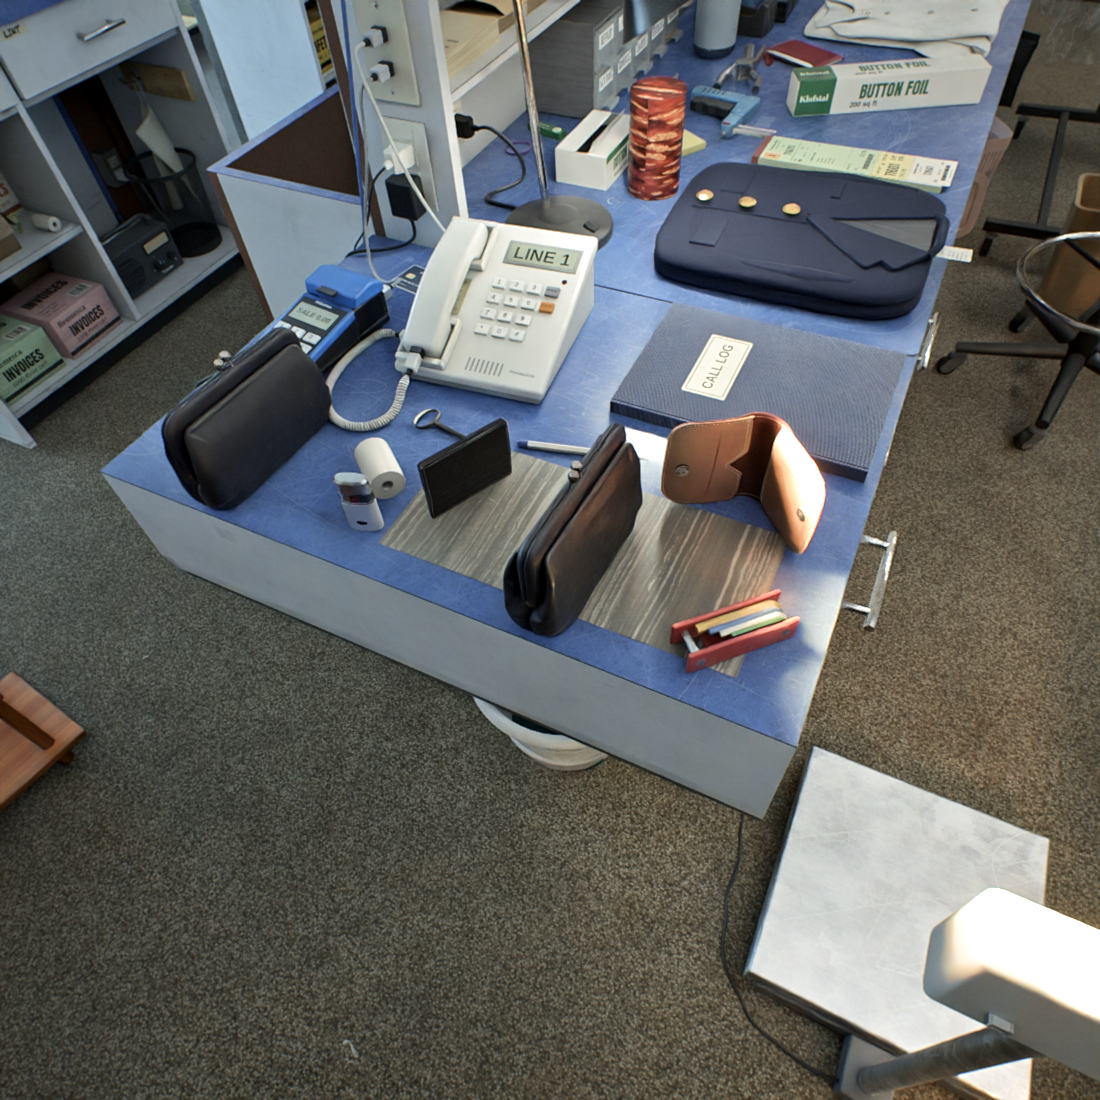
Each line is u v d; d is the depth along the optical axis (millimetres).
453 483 763
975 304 2370
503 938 1322
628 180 1171
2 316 2179
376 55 928
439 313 880
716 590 711
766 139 1247
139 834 1468
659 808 1447
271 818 1473
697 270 992
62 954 1345
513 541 760
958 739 1504
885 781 1379
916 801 1354
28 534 1966
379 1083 1204
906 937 1223
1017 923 582
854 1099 1117
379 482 783
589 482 652
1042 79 3320
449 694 1619
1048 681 1572
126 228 2415
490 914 1347
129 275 2392
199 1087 1214
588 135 1201
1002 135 2453
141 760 1562
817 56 1447
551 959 1298
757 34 1534
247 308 2557
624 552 744
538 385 866
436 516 782
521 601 662
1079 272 2175
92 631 1768
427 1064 1216
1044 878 1268
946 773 1463
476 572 738
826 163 1188
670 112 1069
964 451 1986
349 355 947
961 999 635
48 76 1916
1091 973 560
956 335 2282
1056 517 1836
